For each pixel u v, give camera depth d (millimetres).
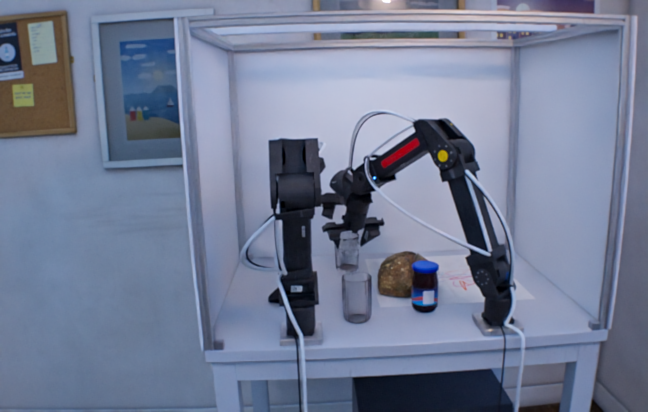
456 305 1231
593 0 1768
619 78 958
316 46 1474
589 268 1146
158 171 1819
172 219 1860
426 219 1618
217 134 1291
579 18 923
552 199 1330
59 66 1706
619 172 987
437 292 1195
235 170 1546
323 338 1090
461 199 1093
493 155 1580
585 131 1141
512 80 1514
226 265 1363
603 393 2037
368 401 1376
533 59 1399
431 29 1239
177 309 1937
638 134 1789
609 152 1045
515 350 1077
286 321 1085
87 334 1940
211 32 1122
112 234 1859
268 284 1404
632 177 1841
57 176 1800
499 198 1611
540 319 1134
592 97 1100
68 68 1705
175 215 1858
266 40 1742
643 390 1790
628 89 951
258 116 1533
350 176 1339
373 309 1227
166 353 1975
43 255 1861
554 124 1297
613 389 1987
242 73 1503
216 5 1706
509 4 1757
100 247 1867
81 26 1691
